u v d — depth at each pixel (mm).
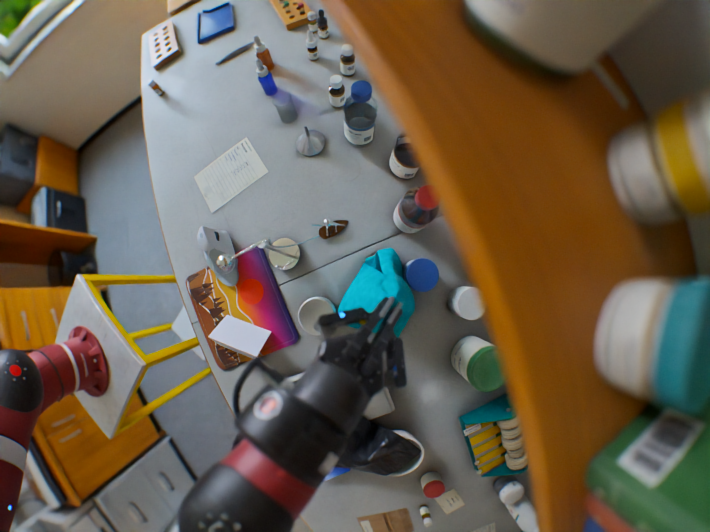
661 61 75
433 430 482
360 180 510
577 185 103
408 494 473
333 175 510
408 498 472
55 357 362
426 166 118
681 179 60
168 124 520
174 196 509
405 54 106
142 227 1415
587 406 97
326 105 519
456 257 502
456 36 107
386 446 402
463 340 477
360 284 462
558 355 98
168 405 1353
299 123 517
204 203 508
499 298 101
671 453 57
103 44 855
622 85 108
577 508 92
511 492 413
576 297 100
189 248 503
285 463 165
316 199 508
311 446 185
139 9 812
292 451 171
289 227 505
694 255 101
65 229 1185
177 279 499
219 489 146
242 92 522
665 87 82
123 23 826
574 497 93
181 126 519
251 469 164
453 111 104
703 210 57
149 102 525
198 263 501
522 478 471
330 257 502
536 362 98
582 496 93
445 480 474
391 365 296
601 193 103
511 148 104
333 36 531
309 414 186
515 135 104
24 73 595
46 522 375
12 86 586
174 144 516
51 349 367
